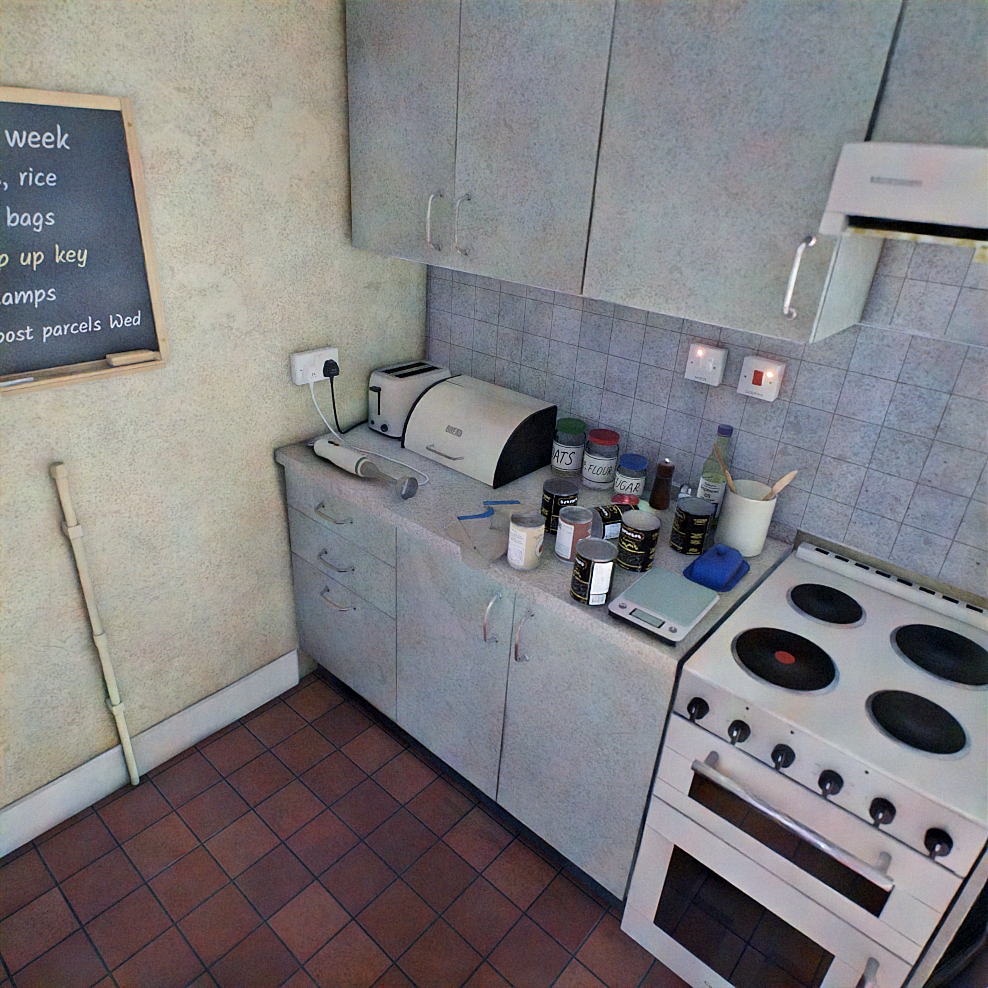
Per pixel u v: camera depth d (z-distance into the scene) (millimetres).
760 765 1233
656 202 1343
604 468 1872
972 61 977
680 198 1310
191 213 1619
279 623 2277
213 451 1875
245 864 1811
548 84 1418
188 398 1769
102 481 1674
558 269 1538
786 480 1482
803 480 1632
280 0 1608
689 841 1405
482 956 1642
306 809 1970
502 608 1589
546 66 1408
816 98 1115
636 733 1428
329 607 2132
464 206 1659
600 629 1378
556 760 1628
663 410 1821
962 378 1362
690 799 1369
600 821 1589
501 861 1863
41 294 1434
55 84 1342
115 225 1496
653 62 1266
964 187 909
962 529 1442
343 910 1719
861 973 1226
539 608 1507
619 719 1448
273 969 1588
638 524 1506
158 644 1951
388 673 2018
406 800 2017
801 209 1179
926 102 1025
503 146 1535
